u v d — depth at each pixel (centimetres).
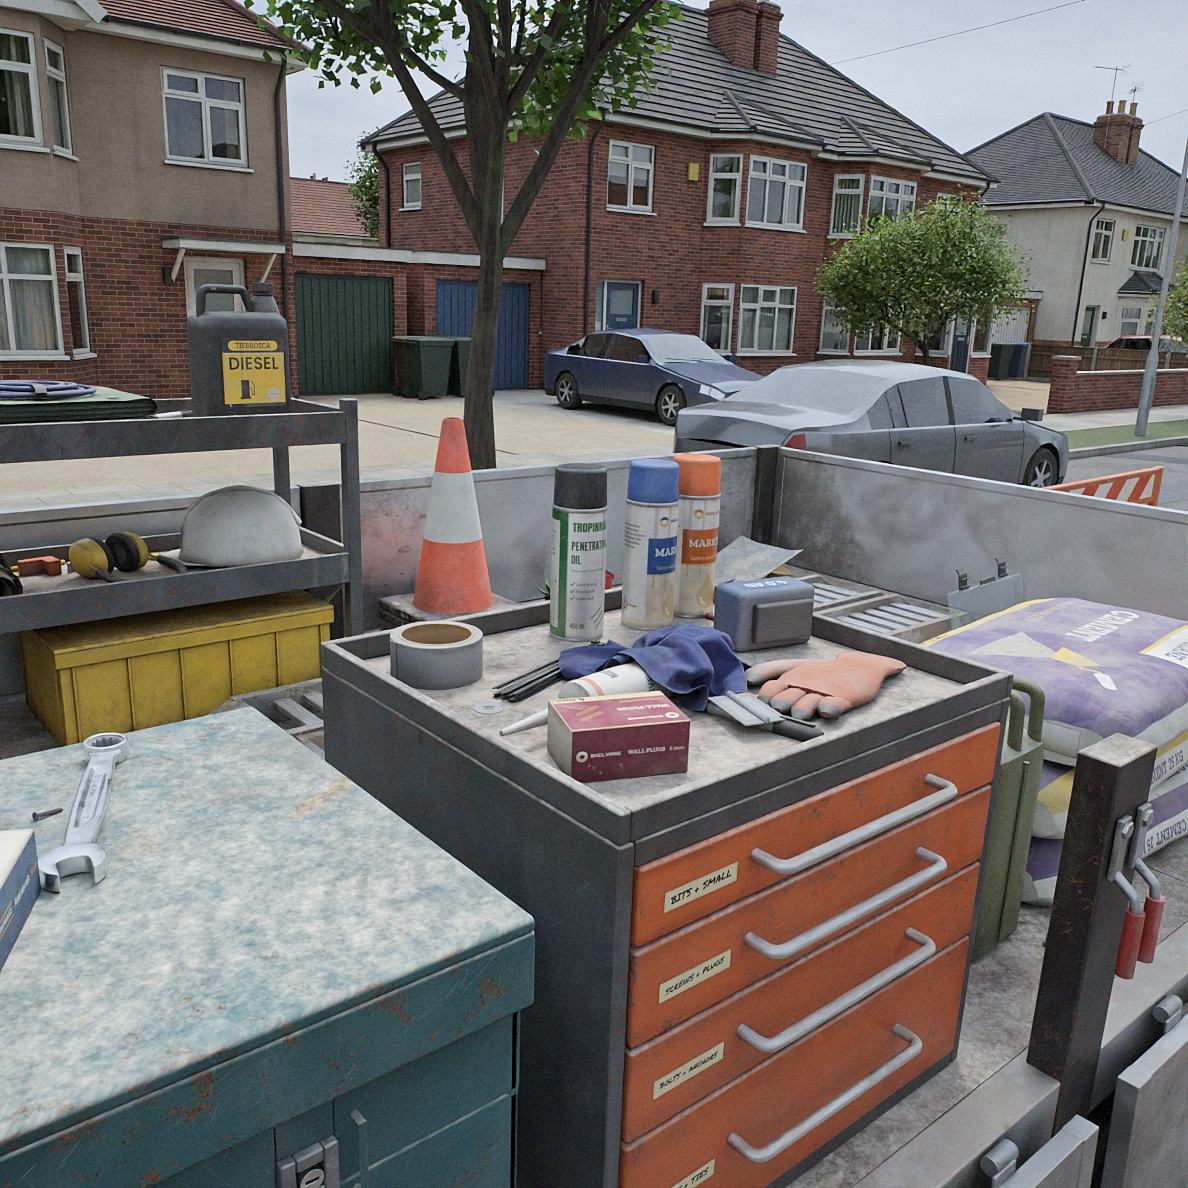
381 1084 71.5
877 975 104.7
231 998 65.8
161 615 219.6
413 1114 74.0
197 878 79.0
